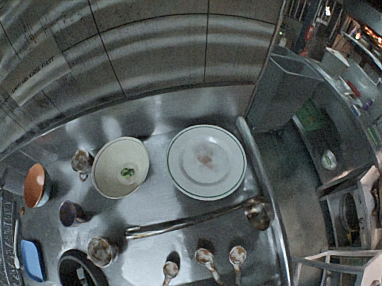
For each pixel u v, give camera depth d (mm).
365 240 413
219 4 146
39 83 161
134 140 355
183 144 392
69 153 396
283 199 1167
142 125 385
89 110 290
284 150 1396
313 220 1042
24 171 378
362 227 488
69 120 282
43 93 190
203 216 338
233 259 285
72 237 294
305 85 748
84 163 387
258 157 367
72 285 225
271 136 1475
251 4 140
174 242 310
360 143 575
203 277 269
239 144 388
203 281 264
